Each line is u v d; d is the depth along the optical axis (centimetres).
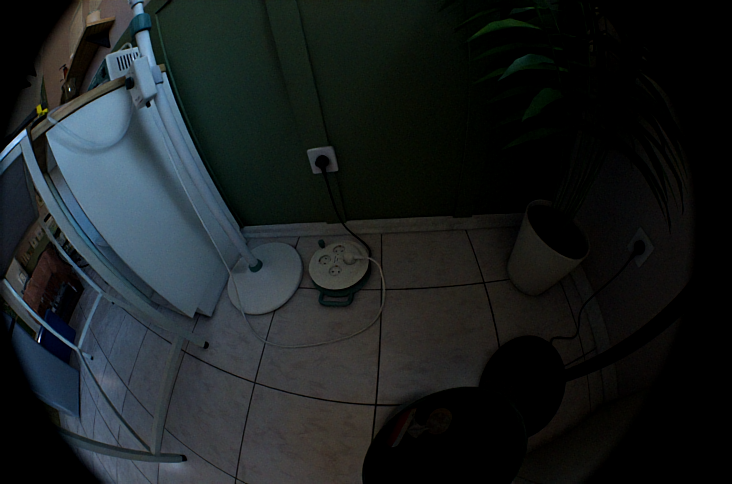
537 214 41.2
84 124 14.3
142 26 11.6
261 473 21.0
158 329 54.3
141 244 35.6
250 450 26.1
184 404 33.5
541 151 43.7
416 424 27.5
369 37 34.0
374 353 45.1
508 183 54.9
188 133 50.4
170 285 43.9
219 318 57.9
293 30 32.8
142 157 34.6
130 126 28.5
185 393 36.5
